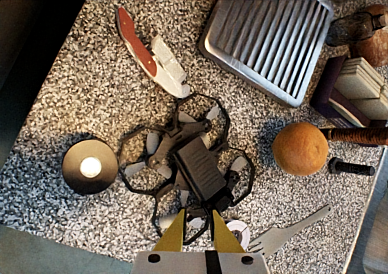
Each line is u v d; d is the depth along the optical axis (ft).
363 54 1.771
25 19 2.782
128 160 1.307
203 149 1.276
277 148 1.441
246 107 1.544
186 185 1.322
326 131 1.560
